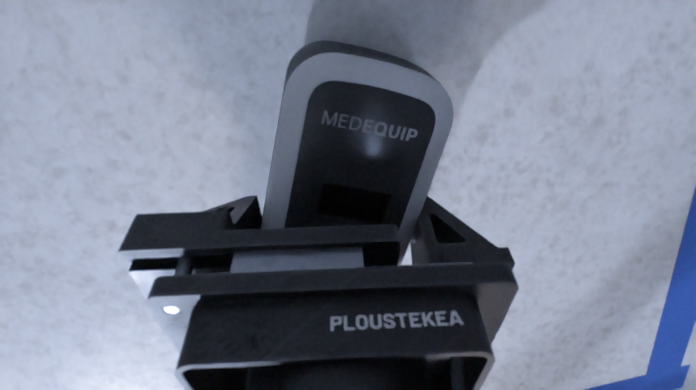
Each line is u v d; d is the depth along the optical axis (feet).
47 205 0.653
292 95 0.447
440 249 0.501
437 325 0.348
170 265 0.425
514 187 0.751
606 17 0.626
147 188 0.662
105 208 0.669
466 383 0.407
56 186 0.641
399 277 0.371
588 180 0.765
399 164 0.494
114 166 0.638
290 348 0.334
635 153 0.750
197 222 0.425
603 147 0.735
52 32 0.542
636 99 0.699
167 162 0.645
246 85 0.606
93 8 0.535
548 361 1.005
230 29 0.568
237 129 0.635
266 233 0.412
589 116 0.702
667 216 0.832
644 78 0.682
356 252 0.404
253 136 0.643
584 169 0.752
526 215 0.785
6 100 0.574
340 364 0.333
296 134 0.461
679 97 0.707
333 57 0.437
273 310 0.361
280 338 0.341
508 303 0.391
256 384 0.356
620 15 0.627
